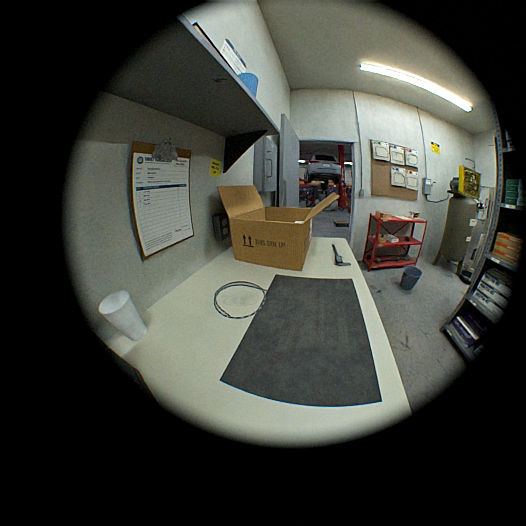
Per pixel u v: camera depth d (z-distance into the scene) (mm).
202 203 483
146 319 145
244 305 311
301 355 168
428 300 901
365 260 2055
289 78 1460
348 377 106
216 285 375
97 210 87
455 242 1131
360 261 2199
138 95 94
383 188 1895
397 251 2062
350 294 344
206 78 152
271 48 714
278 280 432
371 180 1934
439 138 1377
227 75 163
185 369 88
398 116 1535
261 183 943
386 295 1254
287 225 475
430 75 541
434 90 705
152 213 243
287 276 462
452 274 1107
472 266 406
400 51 459
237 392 80
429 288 1080
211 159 497
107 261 102
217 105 275
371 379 90
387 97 1466
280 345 192
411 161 1632
